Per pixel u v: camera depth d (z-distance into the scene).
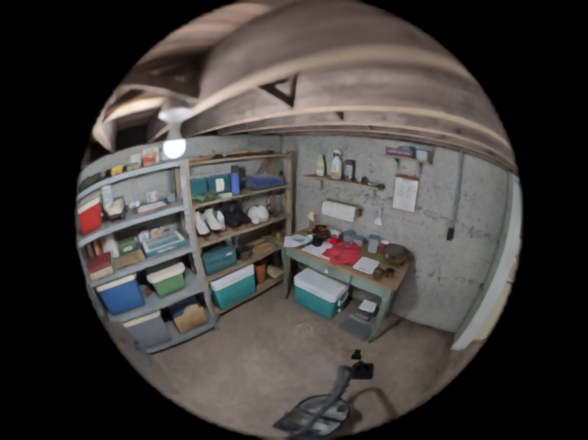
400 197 1.720
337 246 1.993
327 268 1.777
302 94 0.703
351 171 1.889
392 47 0.151
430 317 1.691
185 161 1.353
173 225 1.737
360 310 1.998
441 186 1.441
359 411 0.889
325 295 1.951
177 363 1.226
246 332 1.825
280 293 2.471
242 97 0.938
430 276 1.659
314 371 1.403
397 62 0.431
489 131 0.297
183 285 1.541
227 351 1.550
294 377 1.338
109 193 1.034
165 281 1.383
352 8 0.139
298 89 0.707
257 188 2.049
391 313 2.033
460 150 1.225
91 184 0.703
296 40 0.230
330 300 1.931
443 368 1.026
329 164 2.162
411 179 1.603
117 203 1.061
